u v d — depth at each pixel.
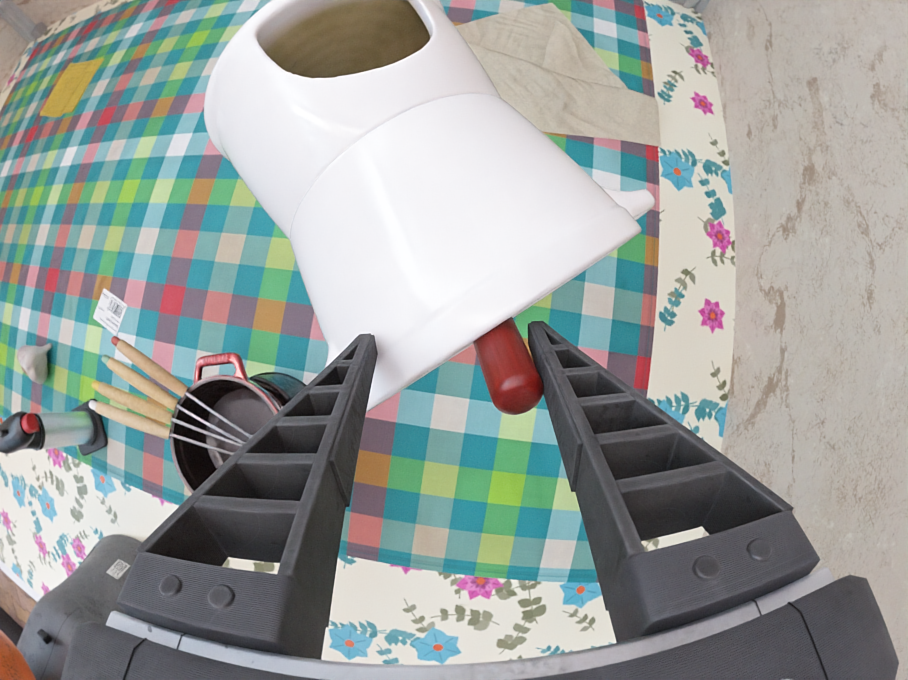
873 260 0.249
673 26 0.535
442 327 0.130
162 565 0.054
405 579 0.446
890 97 0.193
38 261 0.467
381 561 0.446
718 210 0.500
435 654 0.436
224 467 0.080
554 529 0.455
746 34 0.419
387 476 0.457
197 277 0.472
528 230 0.132
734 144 0.493
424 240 0.134
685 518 0.075
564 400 0.098
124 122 0.493
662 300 0.485
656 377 0.476
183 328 0.465
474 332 0.128
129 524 0.437
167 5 0.522
